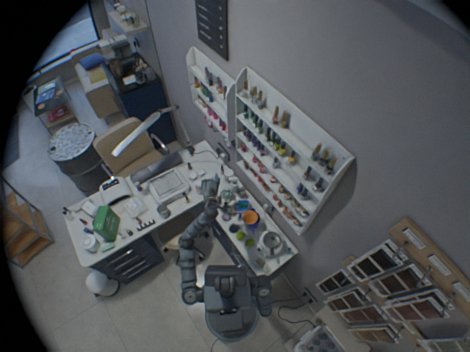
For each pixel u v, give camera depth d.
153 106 2.384
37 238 2.061
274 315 2.049
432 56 0.452
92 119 3.033
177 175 1.754
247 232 1.620
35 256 2.026
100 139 1.809
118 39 2.105
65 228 2.221
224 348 1.871
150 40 1.919
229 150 1.714
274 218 1.677
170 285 2.083
